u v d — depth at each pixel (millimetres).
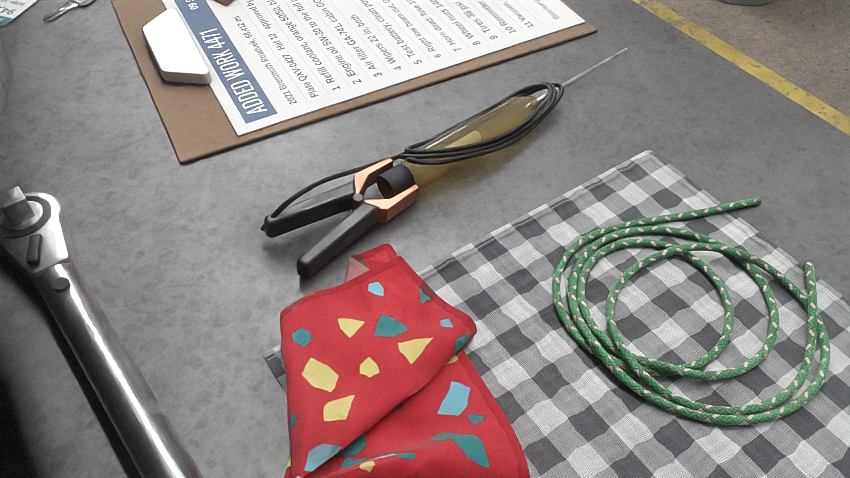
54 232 400
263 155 470
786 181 453
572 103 503
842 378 361
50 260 387
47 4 588
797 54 2031
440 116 495
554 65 532
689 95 509
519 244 418
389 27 557
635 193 445
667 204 439
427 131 485
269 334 380
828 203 440
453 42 544
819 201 441
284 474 330
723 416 343
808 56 2025
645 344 374
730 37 2086
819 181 452
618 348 364
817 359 368
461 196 445
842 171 458
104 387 336
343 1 581
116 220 433
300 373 346
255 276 405
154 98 504
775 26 2121
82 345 352
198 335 380
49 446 340
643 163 462
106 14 578
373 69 522
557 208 437
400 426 343
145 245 420
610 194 444
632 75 524
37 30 564
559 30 555
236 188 450
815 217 433
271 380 362
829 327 380
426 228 428
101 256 415
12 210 396
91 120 493
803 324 382
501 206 439
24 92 513
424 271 406
